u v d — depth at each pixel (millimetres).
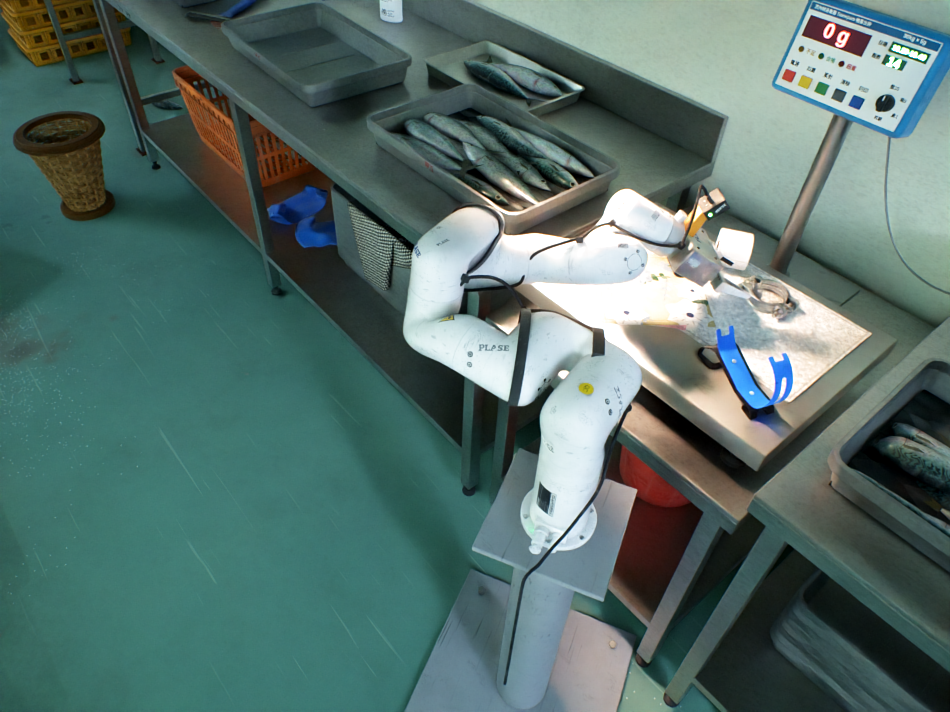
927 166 1434
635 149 1838
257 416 2259
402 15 2462
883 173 1508
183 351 2454
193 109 2947
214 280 2732
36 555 1890
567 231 1565
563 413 935
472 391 1744
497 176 1648
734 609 1306
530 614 1309
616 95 1945
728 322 1362
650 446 1279
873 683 1347
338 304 2353
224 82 2042
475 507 2046
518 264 1168
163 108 3725
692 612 1840
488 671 1704
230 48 2214
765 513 1087
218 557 1906
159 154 3389
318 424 2244
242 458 2140
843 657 1380
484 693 1667
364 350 2203
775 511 1069
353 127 1872
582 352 1028
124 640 1738
